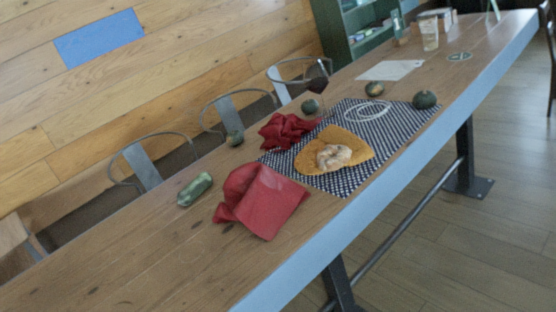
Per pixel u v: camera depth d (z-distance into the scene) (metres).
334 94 1.318
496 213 1.647
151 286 0.698
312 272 0.669
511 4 3.774
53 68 1.945
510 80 2.801
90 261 0.879
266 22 2.752
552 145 1.867
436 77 1.095
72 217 2.171
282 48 2.895
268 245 0.679
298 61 3.023
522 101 2.435
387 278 1.599
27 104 1.900
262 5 2.699
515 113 2.340
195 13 2.392
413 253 1.666
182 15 2.341
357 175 0.771
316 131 1.068
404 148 0.800
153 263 0.770
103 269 0.822
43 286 0.847
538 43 3.237
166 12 2.273
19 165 1.932
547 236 1.371
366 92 1.154
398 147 0.807
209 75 2.551
